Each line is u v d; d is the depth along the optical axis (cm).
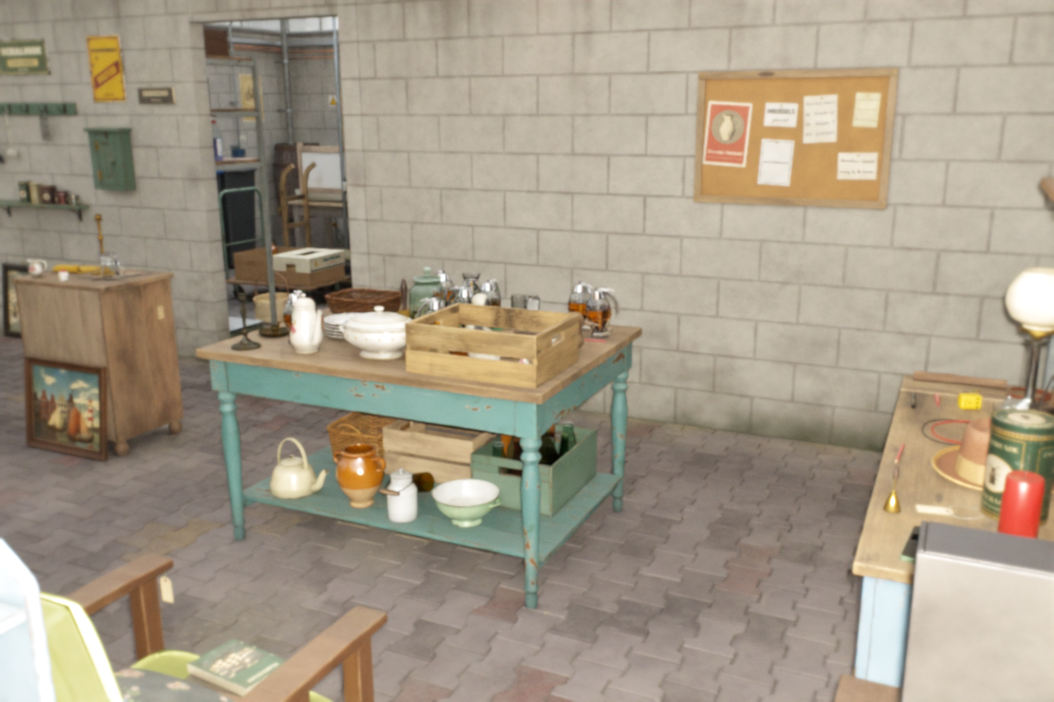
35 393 467.6
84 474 436.0
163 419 478.9
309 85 1106.7
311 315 336.8
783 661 286.4
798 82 434.2
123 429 456.3
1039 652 95.4
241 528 367.2
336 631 194.8
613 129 477.4
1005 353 425.0
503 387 297.7
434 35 507.1
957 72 407.4
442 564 348.2
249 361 337.2
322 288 869.6
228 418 354.7
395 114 528.7
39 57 631.8
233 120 1041.3
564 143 490.3
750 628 304.7
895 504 185.3
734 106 448.6
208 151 599.5
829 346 457.1
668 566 345.8
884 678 170.3
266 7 548.0
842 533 371.6
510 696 270.1
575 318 320.8
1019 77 398.0
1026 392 243.4
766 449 462.9
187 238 615.1
